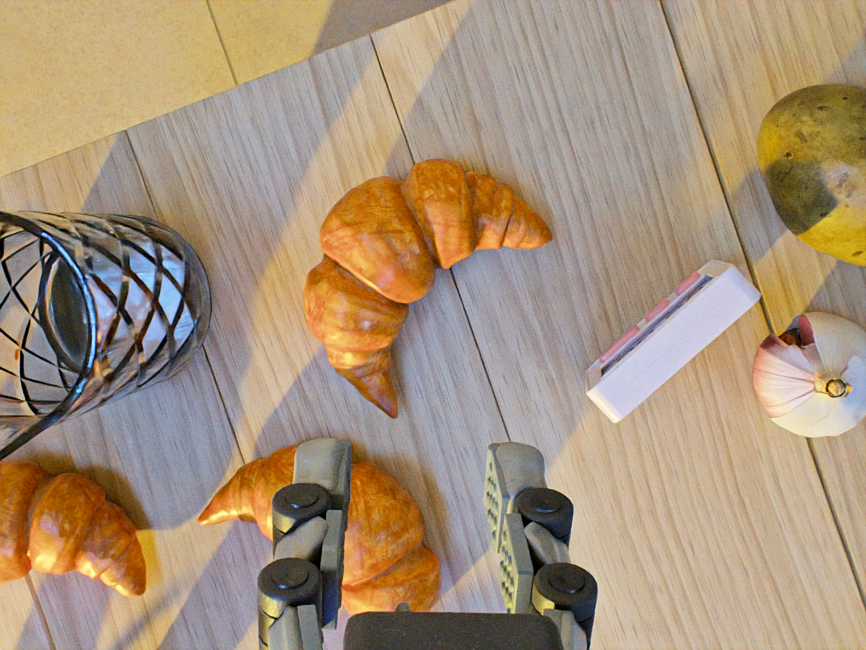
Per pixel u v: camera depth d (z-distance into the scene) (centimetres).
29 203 59.4
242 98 57.1
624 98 54.3
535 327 56.0
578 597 21.5
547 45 54.6
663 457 55.6
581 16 54.2
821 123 47.2
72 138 148.7
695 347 47.5
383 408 55.8
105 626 61.0
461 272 56.3
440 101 55.6
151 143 58.1
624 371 48.1
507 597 23.0
